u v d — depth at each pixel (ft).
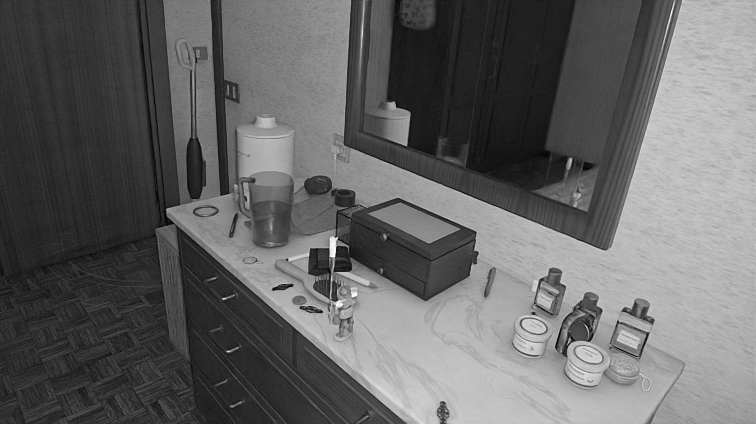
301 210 4.554
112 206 8.942
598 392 2.687
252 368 3.940
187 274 4.593
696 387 3.015
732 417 2.892
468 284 3.630
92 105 8.121
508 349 2.978
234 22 6.040
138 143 8.899
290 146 4.369
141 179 9.168
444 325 3.154
